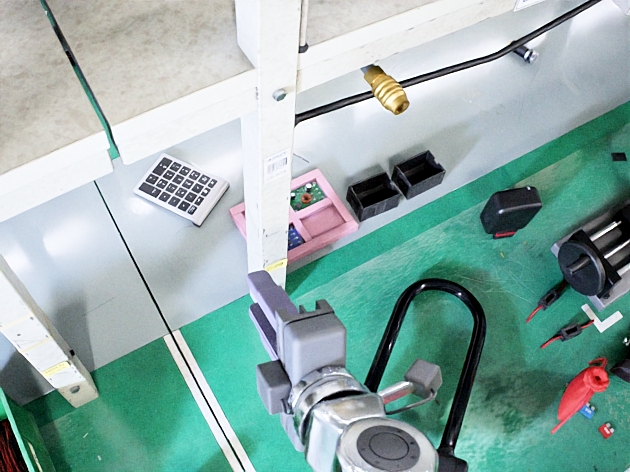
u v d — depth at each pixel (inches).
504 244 41.73
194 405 35.91
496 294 39.98
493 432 35.78
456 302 39.61
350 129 45.75
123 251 40.40
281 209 29.67
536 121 46.98
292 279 39.92
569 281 39.54
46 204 41.81
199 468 34.24
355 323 38.70
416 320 38.94
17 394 35.67
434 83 48.26
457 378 37.27
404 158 44.74
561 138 46.28
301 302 39.21
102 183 42.76
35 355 28.35
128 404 35.74
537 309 39.29
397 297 39.62
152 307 38.68
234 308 38.84
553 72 49.58
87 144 19.84
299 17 20.19
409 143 45.39
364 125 45.98
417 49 49.93
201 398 36.11
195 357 37.27
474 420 36.09
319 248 40.94
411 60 49.31
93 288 39.09
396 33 23.69
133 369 36.74
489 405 36.54
